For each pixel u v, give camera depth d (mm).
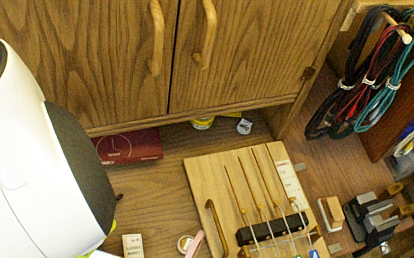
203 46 535
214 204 804
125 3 477
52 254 256
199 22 544
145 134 818
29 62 500
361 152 977
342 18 623
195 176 833
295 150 952
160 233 774
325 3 583
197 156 860
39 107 277
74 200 255
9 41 458
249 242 743
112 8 477
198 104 706
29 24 450
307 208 826
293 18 593
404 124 825
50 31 471
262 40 615
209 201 764
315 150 961
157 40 495
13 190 244
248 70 669
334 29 641
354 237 837
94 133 682
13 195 243
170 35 548
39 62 507
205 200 806
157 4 485
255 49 629
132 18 501
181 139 901
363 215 823
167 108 702
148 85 622
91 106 619
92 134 682
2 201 241
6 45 260
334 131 879
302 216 774
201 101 701
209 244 757
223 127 935
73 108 609
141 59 570
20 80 259
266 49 637
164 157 870
